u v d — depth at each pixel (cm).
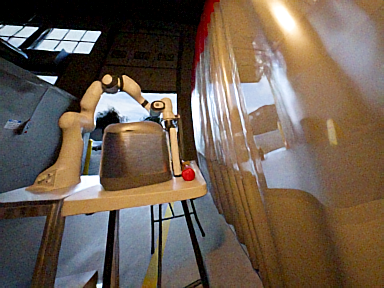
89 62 258.0
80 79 220.4
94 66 263.4
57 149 111.3
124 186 26.3
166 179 40.0
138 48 376.3
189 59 463.9
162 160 43.9
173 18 512.4
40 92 98.8
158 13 466.5
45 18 207.4
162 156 45.1
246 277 25.2
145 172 35.1
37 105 91.2
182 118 336.3
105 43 318.8
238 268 30.1
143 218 68.6
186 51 477.3
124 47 348.6
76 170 26.9
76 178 25.3
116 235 24.7
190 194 32.1
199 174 52.4
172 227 62.7
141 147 40.1
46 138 96.2
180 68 425.6
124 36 367.9
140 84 320.2
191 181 41.2
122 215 66.0
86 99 44.3
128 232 47.4
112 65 294.1
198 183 38.6
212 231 61.1
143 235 48.1
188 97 382.6
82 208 13.5
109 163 27.6
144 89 319.2
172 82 377.6
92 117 46.0
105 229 43.8
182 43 488.6
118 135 35.3
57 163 22.4
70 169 24.8
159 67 377.7
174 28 512.6
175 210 91.5
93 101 47.7
